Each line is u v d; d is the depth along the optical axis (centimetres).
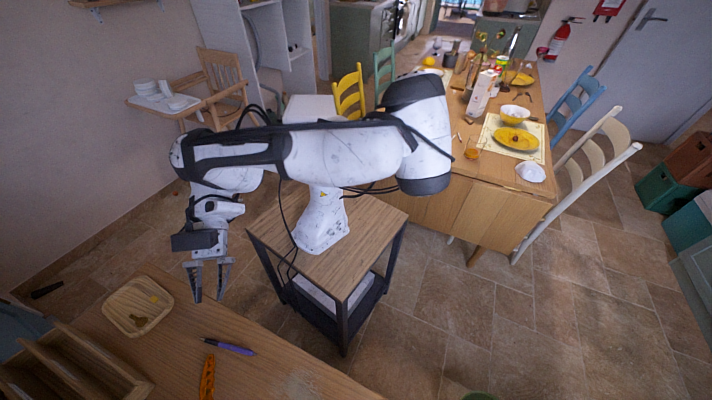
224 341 55.8
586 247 171.4
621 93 244.8
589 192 209.5
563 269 159.6
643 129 256.3
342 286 76.7
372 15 310.8
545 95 281.7
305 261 82.6
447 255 165.9
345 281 77.9
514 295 147.5
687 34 206.0
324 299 119.6
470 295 147.2
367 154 36.9
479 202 112.7
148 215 187.6
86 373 50.9
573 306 143.5
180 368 52.2
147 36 158.8
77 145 145.1
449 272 157.4
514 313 140.3
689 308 143.5
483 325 135.7
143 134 173.9
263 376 51.3
